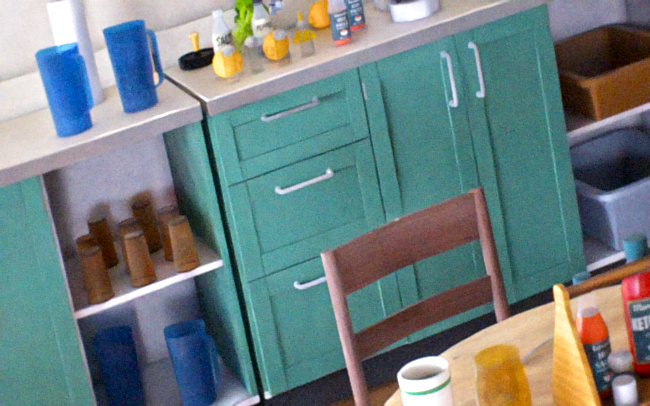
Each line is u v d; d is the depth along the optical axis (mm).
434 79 4520
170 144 4746
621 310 2746
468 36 4525
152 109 4322
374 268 3191
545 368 2606
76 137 4233
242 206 4380
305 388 4620
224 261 4412
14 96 4646
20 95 4651
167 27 4813
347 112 4446
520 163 4661
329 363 4554
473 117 4575
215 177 4419
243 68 4524
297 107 4345
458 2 4645
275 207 4421
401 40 4433
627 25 5317
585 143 5289
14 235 4183
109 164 4791
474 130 4583
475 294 3282
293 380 4524
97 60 4711
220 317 4679
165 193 4867
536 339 2721
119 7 4752
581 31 5262
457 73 4533
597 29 5232
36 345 4256
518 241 4704
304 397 4624
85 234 4803
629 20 5302
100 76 4723
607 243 4922
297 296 4491
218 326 4748
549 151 4687
